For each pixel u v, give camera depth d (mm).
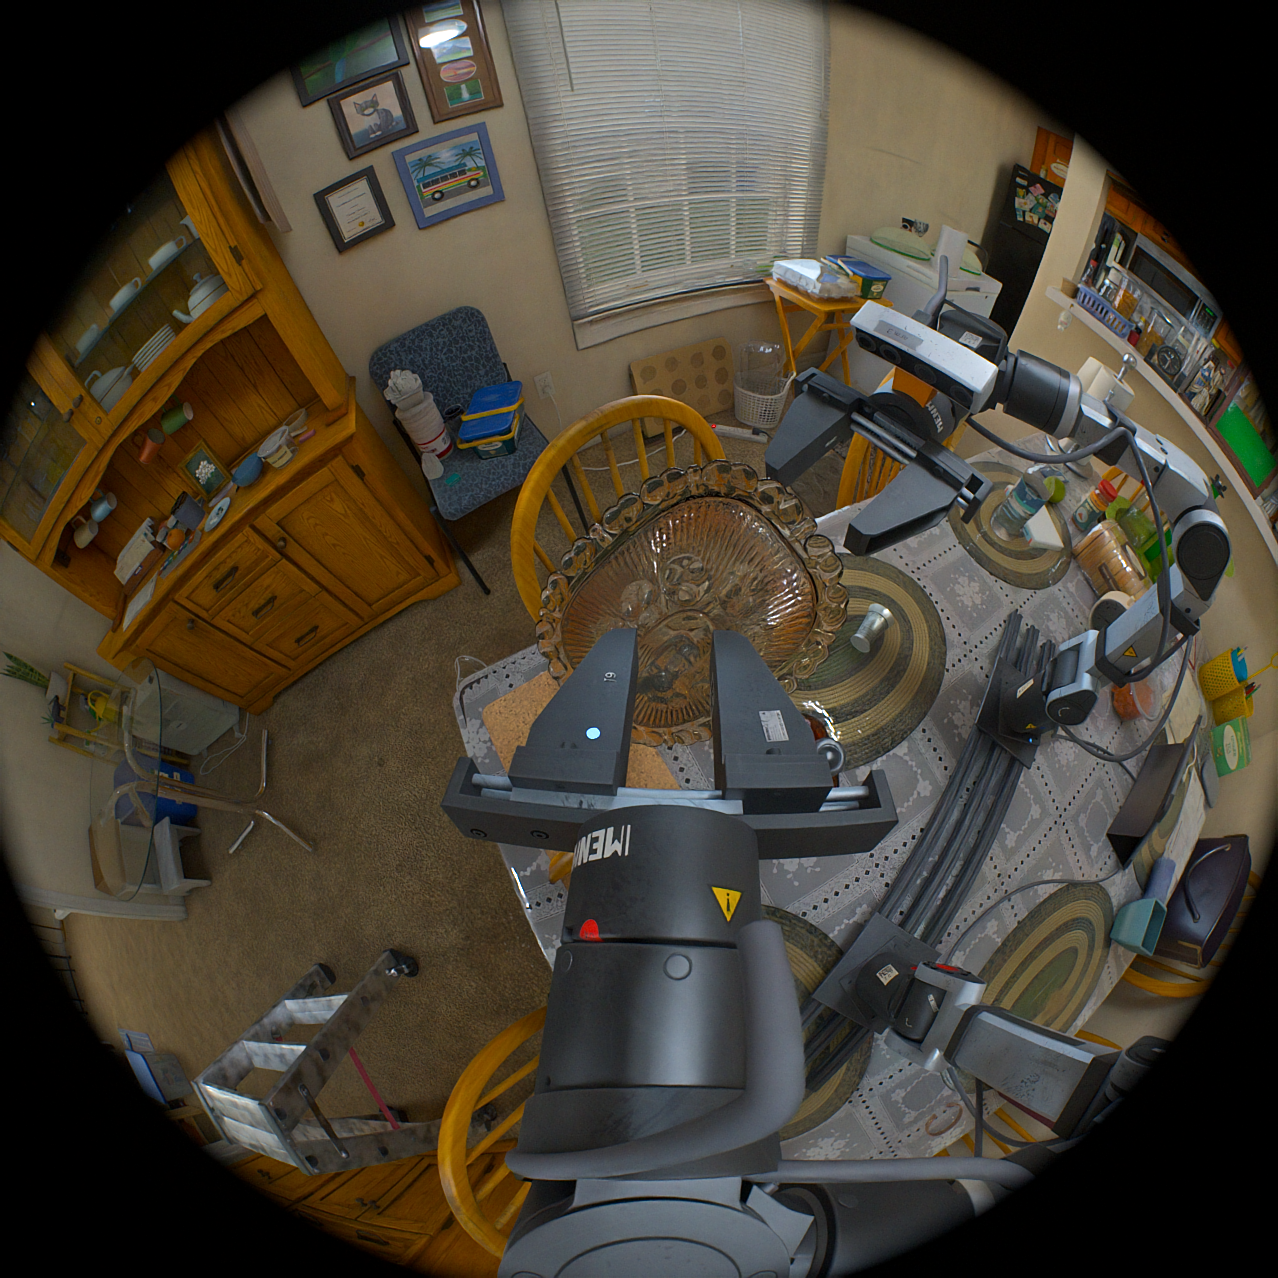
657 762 522
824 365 1793
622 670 171
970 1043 157
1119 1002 300
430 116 443
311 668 1467
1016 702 430
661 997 69
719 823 106
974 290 1151
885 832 117
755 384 1975
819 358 1982
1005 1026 141
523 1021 484
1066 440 661
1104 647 274
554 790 130
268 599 1090
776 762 127
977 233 1320
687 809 107
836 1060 313
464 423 1148
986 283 1099
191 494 901
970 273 1123
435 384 1141
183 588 825
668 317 1438
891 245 1134
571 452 544
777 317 1645
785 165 887
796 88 548
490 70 361
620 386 1665
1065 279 506
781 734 142
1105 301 451
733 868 98
